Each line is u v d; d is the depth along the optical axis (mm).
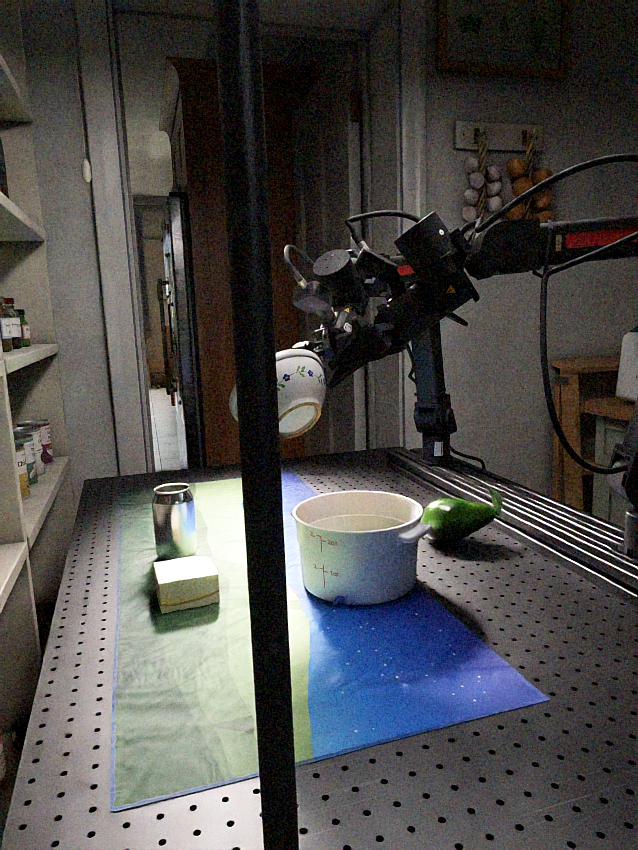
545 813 474
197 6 1819
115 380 1761
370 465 1551
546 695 617
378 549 791
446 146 1932
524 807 481
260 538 275
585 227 737
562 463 2190
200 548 1036
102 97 1640
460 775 516
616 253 742
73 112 1638
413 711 598
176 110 3238
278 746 295
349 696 625
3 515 1011
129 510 1255
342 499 954
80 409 1767
